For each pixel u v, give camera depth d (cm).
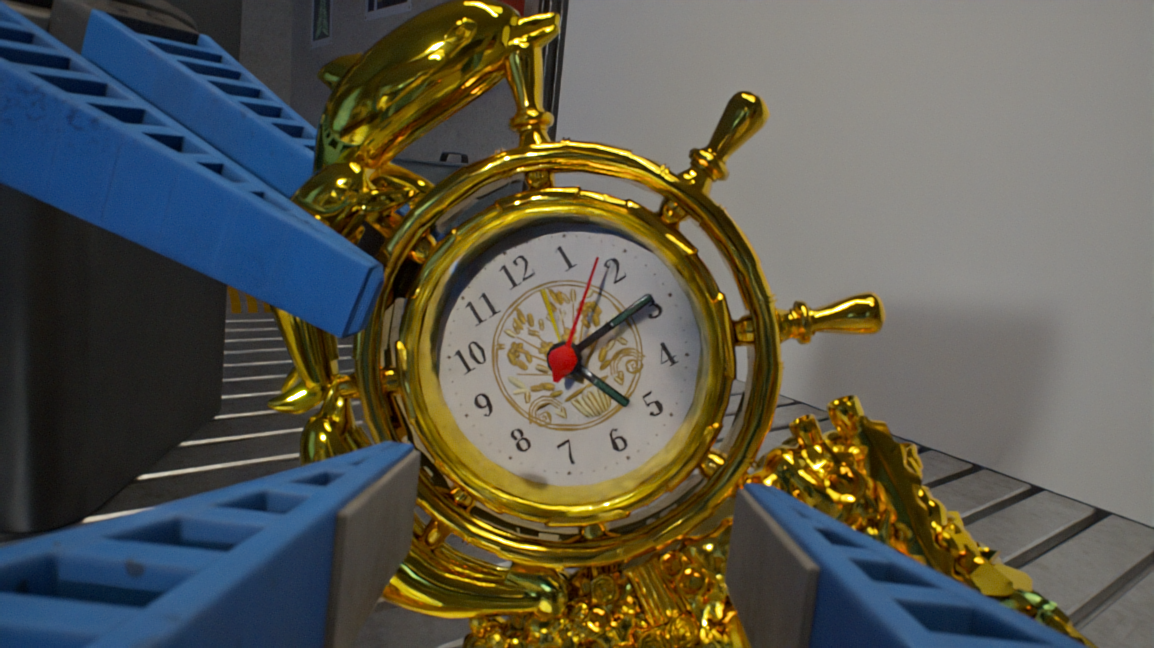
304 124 18.1
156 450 43.2
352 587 7.2
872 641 5.6
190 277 44.8
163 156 12.7
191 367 46.6
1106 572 43.0
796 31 71.0
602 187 94.6
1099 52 51.7
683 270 13.4
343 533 6.8
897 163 63.6
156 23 19.2
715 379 13.5
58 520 35.1
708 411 13.6
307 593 6.2
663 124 85.6
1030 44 55.1
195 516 6.0
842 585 6.3
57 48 14.4
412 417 14.1
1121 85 50.8
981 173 58.2
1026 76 55.4
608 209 13.4
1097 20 51.7
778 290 73.9
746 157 76.3
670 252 13.4
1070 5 53.0
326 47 309.2
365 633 30.1
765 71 74.0
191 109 17.1
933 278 61.6
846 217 67.6
